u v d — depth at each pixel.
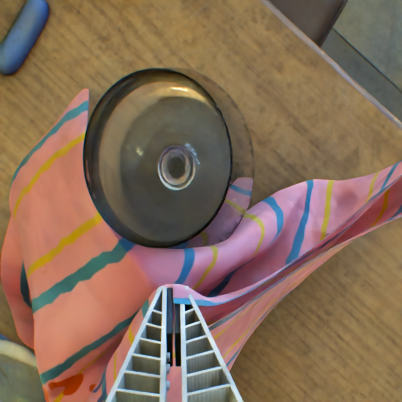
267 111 0.494
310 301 0.504
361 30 1.201
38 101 0.491
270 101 0.494
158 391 0.246
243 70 0.492
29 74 0.490
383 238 0.502
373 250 0.502
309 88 0.494
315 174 0.498
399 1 1.199
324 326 0.505
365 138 0.497
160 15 0.489
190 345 0.264
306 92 0.494
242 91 0.493
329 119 0.496
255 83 0.493
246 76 0.493
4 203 0.495
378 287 0.504
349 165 0.498
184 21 0.489
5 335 0.501
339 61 1.203
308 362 0.507
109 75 0.491
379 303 0.505
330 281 0.503
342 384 0.508
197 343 0.266
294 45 0.492
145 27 0.489
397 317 0.506
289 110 0.495
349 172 0.498
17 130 0.492
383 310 0.505
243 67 0.492
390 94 1.209
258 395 0.508
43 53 0.489
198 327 0.276
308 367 0.507
